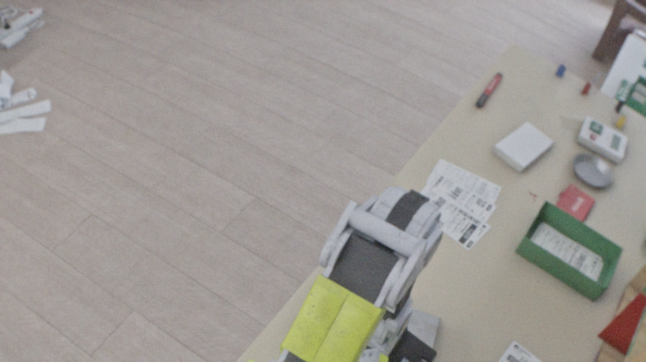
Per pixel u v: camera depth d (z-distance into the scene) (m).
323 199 2.004
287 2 2.548
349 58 2.364
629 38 1.479
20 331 1.737
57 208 1.949
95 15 2.477
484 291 0.960
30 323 1.750
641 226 1.049
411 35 2.472
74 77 2.263
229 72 2.290
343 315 0.521
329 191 2.021
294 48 2.379
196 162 2.058
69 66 2.297
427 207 0.546
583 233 0.995
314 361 0.537
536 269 0.986
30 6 2.533
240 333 1.764
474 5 2.643
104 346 1.727
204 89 2.237
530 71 1.241
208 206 1.970
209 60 2.323
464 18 2.575
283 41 2.400
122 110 2.172
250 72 2.294
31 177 2.010
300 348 0.539
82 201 1.965
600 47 2.451
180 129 2.131
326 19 2.494
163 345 1.736
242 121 2.160
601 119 1.185
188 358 1.721
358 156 2.104
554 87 1.221
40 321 1.755
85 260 1.858
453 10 2.602
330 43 2.408
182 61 2.316
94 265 1.850
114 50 2.347
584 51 2.547
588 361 0.912
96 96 2.208
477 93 1.187
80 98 2.202
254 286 1.838
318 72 2.310
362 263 0.511
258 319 1.787
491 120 1.150
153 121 2.147
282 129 2.148
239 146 2.100
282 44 2.390
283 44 2.390
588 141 1.118
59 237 1.895
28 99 2.200
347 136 2.146
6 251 1.865
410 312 0.744
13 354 1.703
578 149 1.131
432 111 2.238
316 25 2.467
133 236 1.905
